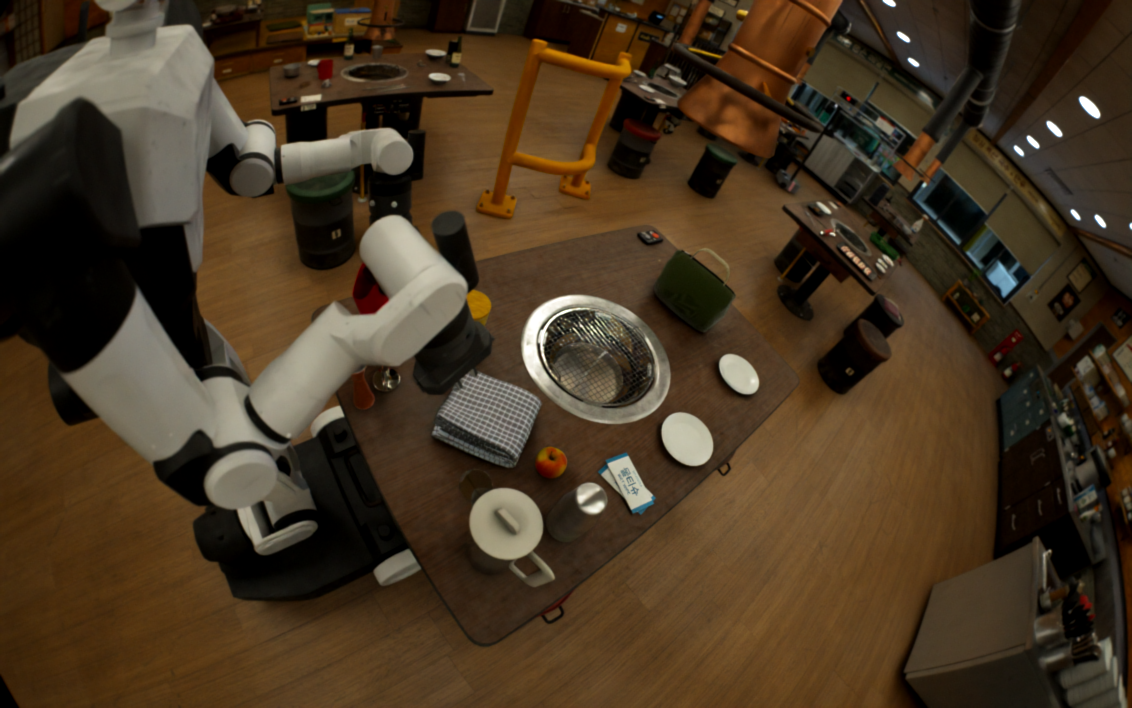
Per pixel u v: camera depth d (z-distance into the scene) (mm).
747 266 3139
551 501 746
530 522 493
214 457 225
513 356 925
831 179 6092
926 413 2942
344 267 1747
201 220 317
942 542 2037
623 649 1185
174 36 161
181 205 209
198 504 225
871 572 1714
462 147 2798
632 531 763
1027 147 2802
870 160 5800
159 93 136
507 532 473
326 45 3415
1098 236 2417
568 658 1111
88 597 401
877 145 5726
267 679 676
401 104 1659
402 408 746
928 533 2042
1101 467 1625
